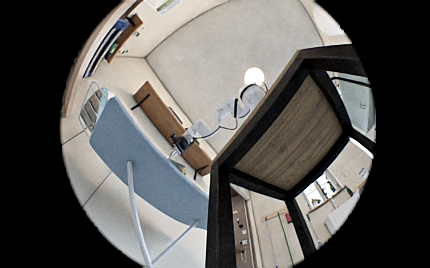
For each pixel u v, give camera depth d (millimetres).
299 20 1261
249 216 2121
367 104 868
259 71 1532
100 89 303
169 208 568
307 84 203
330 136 254
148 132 1048
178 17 1113
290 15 1244
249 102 471
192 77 1757
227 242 115
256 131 215
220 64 1680
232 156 237
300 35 1388
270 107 197
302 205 1659
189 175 1259
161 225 611
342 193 1225
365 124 1021
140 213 547
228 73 1735
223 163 244
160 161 417
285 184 323
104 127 362
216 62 1667
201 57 1633
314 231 1062
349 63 74
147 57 1584
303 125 241
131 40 931
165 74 1723
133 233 411
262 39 1492
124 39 699
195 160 1348
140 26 740
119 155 416
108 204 401
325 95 203
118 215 412
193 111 1978
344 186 1280
